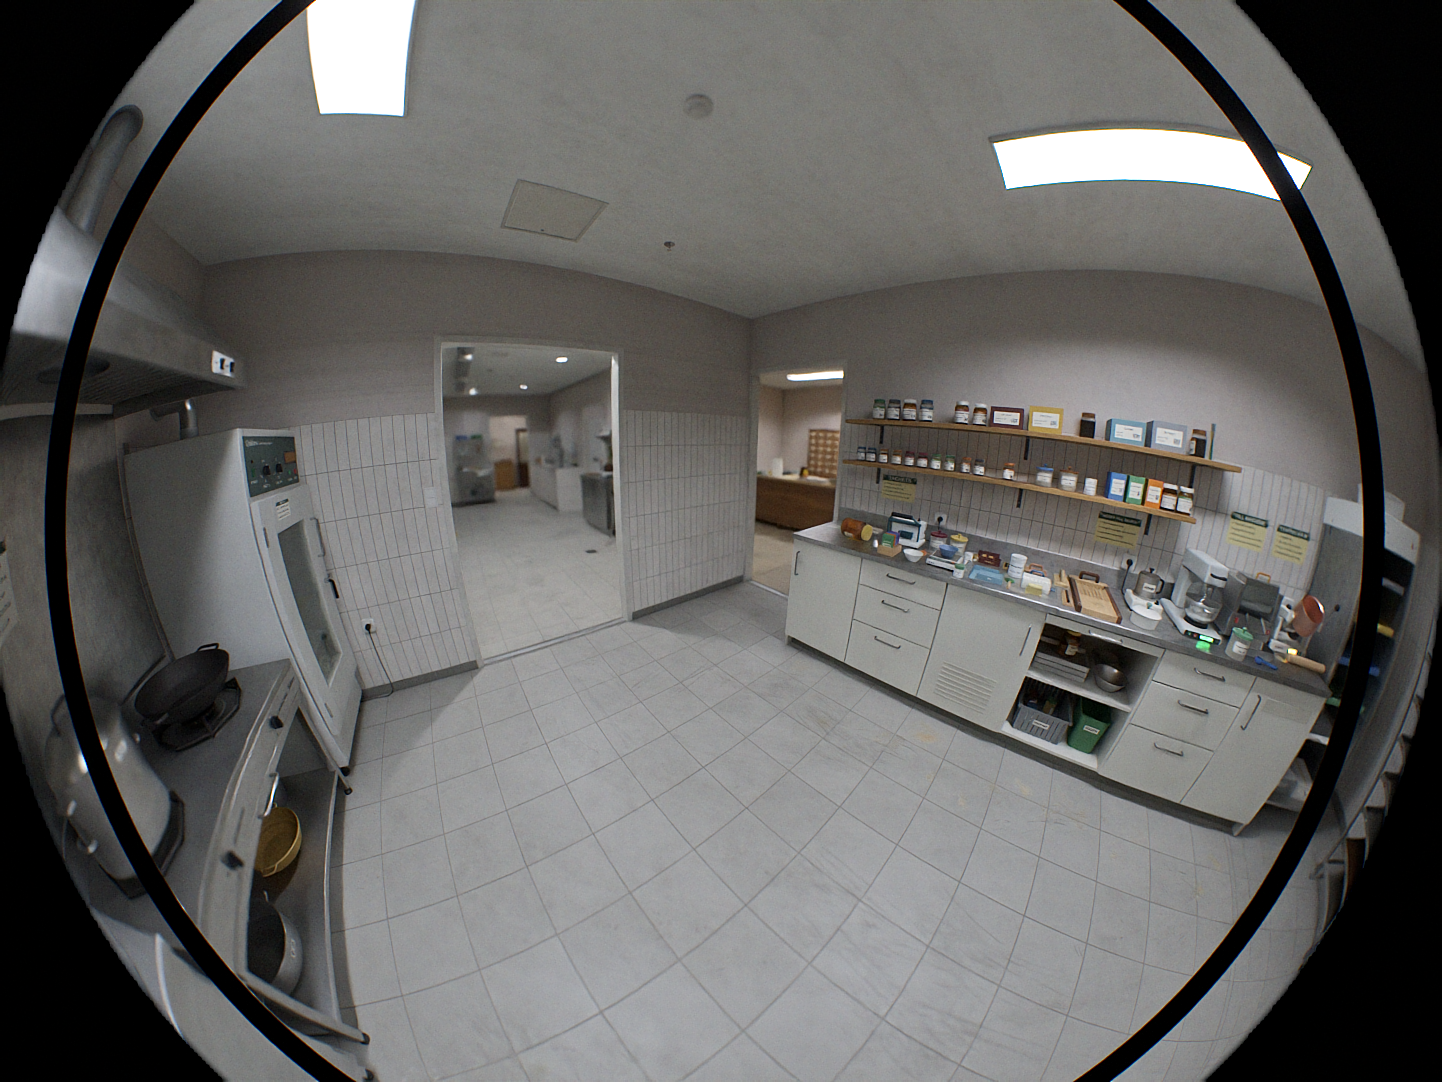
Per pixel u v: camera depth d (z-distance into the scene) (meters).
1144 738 0.807
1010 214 0.978
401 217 0.995
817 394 7.185
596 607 3.056
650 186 1.183
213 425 0.759
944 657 1.633
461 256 1.485
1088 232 0.845
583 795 1.290
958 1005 0.402
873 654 1.980
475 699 1.770
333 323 1.126
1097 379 1.236
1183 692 0.689
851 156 0.922
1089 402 1.299
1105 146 0.396
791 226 1.491
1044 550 1.614
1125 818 0.745
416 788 1.109
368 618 1.532
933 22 0.304
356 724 1.330
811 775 1.436
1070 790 1.020
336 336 1.157
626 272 2.067
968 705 1.532
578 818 1.174
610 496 5.081
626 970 0.630
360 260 1.116
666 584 3.055
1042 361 1.455
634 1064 0.347
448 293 1.507
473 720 1.608
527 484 10.082
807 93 0.657
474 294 1.607
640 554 2.813
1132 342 1.032
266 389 0.951
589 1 0.323
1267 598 0.461
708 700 1.973
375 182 0.718
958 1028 0.331
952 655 1.597
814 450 7.099
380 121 0.465
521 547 4.599
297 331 0.997
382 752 1.228
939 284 1.801
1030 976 0.387
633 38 0.462
